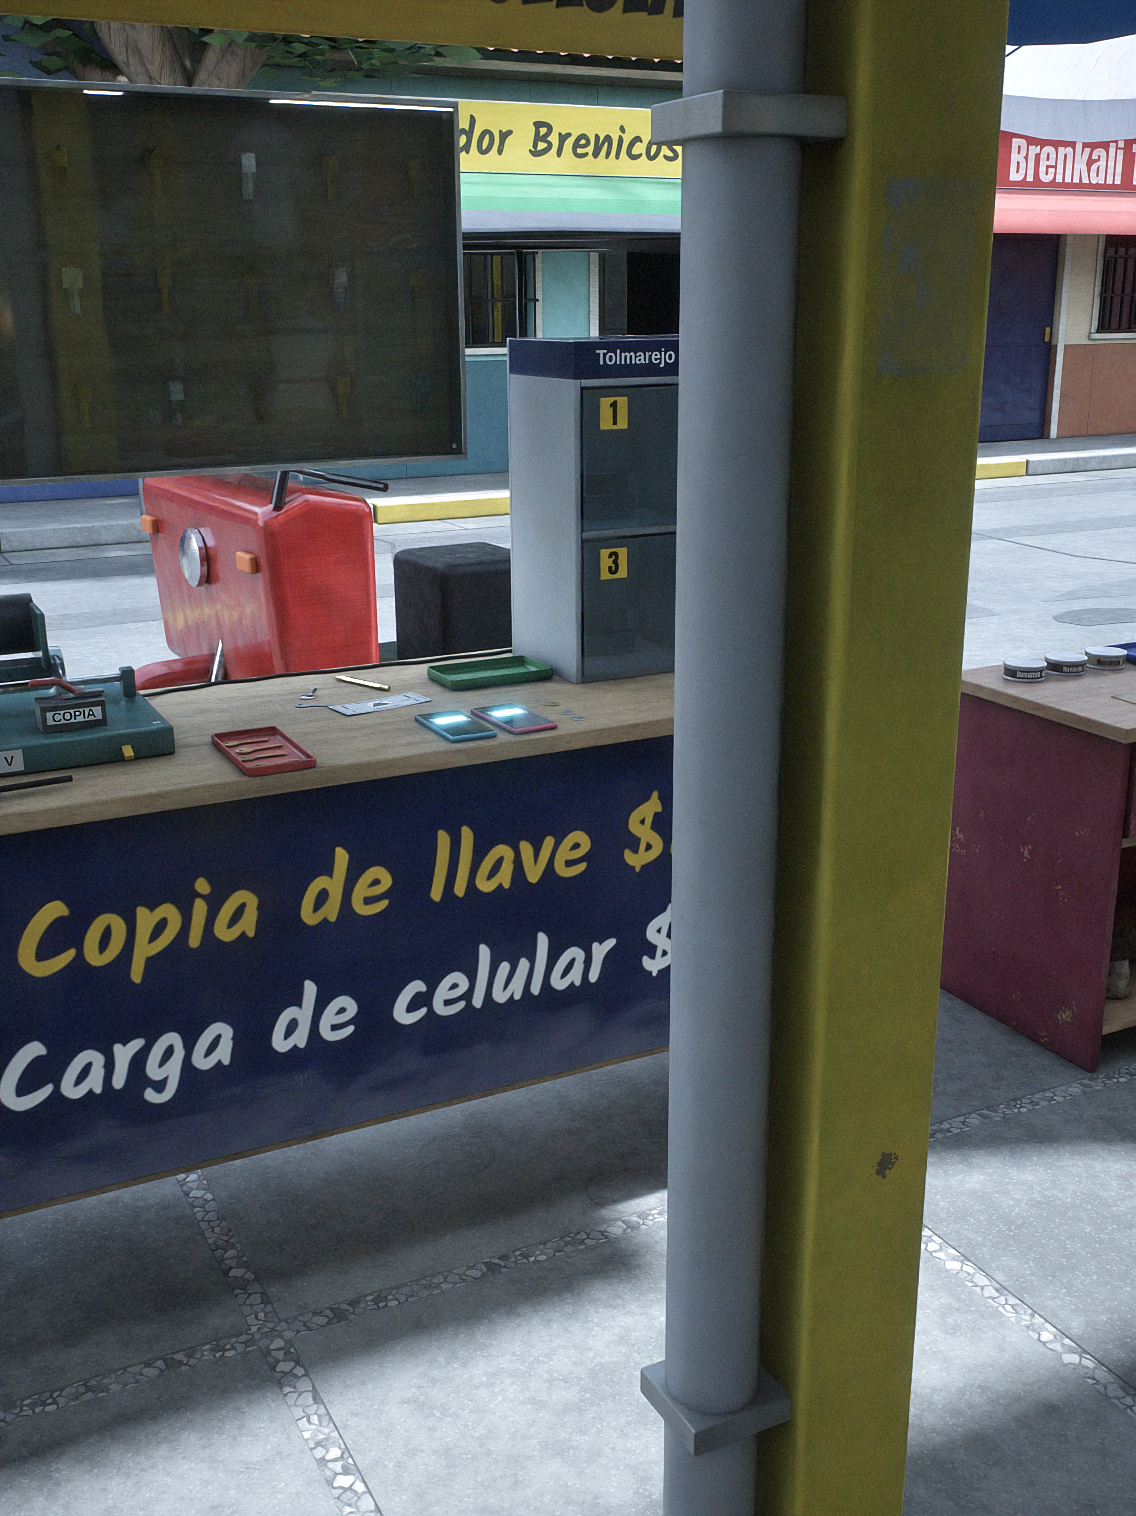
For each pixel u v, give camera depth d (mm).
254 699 2521
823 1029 1172
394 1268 2498
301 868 2197
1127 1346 2297
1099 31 2641
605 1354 2290
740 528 1047
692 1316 1242
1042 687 3168
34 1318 2383
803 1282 1242
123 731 2174
